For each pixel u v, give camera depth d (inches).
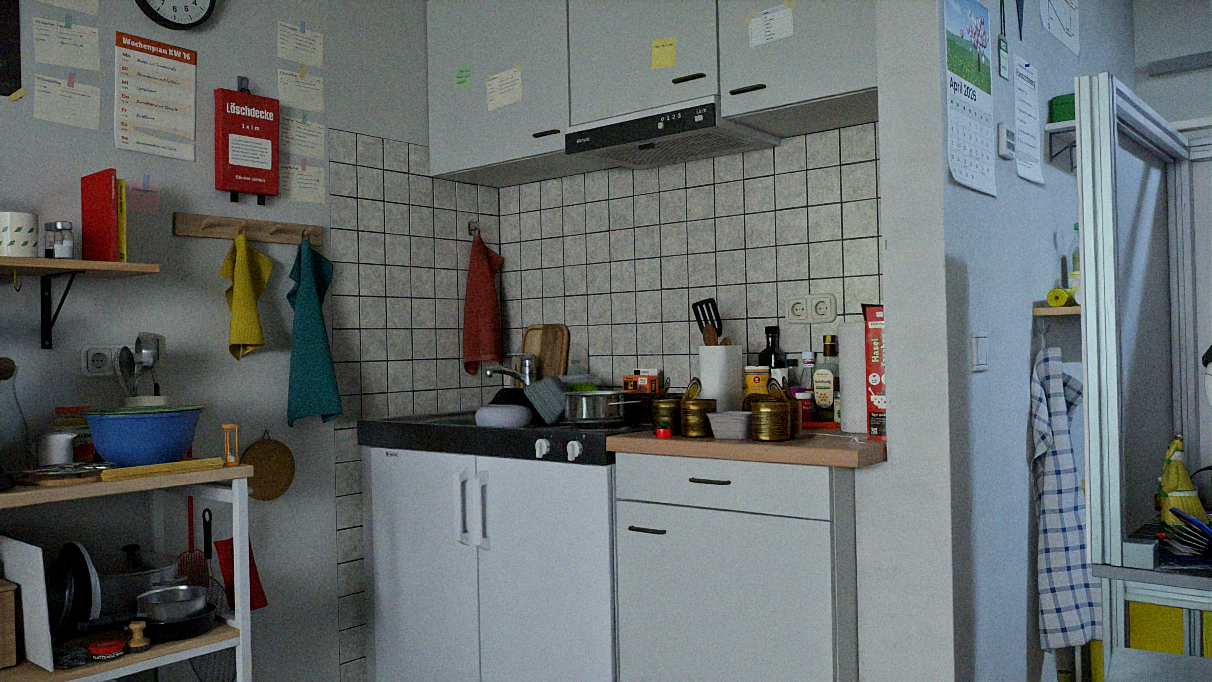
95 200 86.27
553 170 119.50
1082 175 53.02
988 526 79.39
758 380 98.72
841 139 99.05
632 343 116.96
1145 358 64.69
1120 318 52.73
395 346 117.36
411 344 119.34
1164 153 68.50
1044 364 90.11
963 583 74.39
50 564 86.22
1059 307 89.36
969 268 77.04
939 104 72.86
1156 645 91.78
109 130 91.18
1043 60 96.29
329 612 109.11
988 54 82.21
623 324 117.88
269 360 103.96
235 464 82.40
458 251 125.74
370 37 115.39
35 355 85.68
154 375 92.49
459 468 100.64
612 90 102.47
